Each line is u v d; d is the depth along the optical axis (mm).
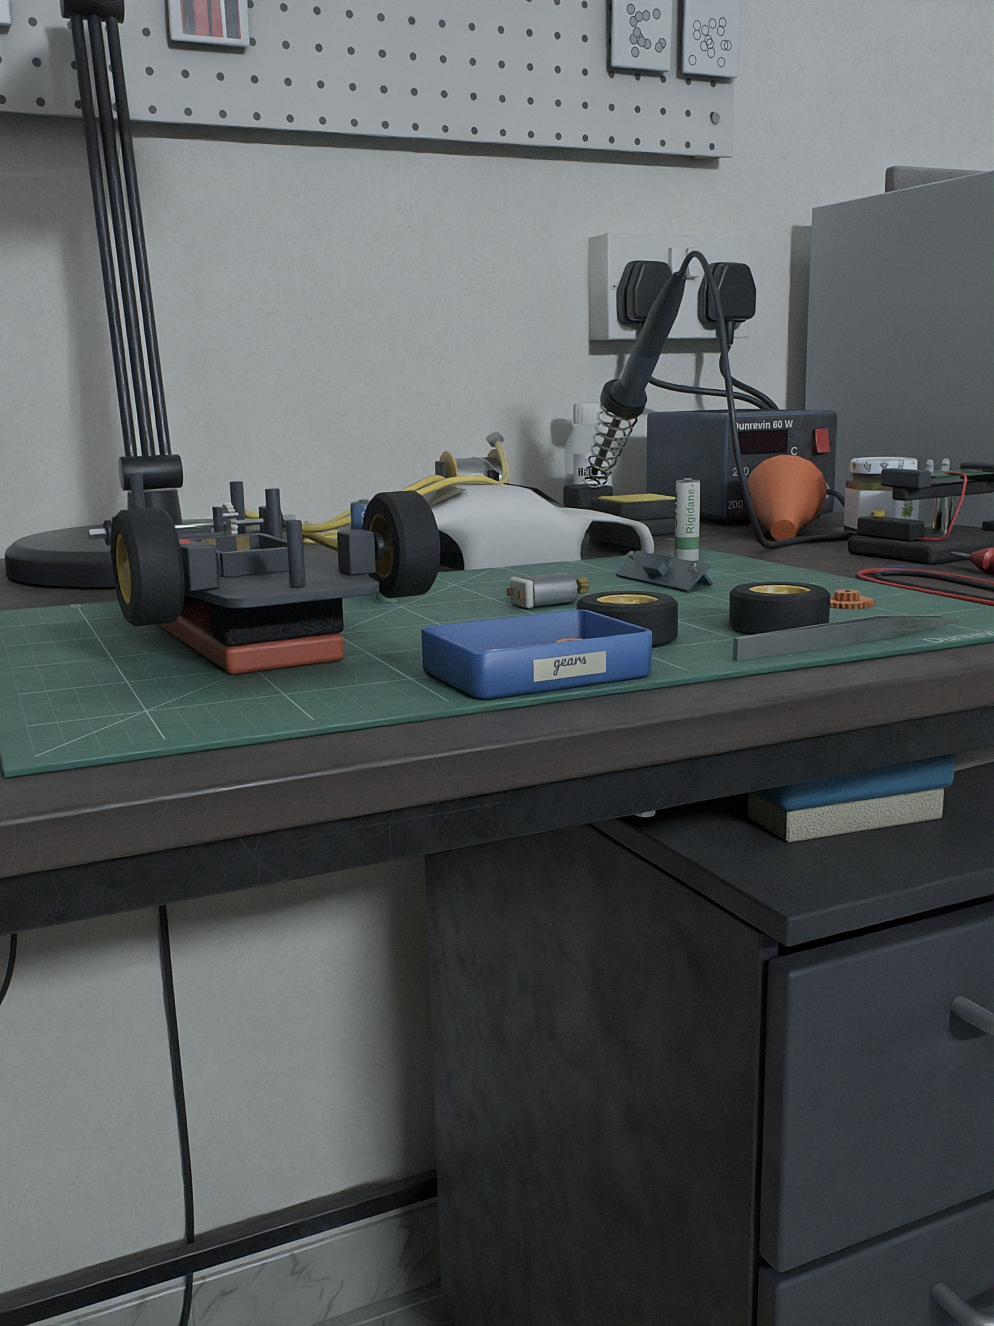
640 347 875
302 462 984
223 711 433
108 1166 1035
